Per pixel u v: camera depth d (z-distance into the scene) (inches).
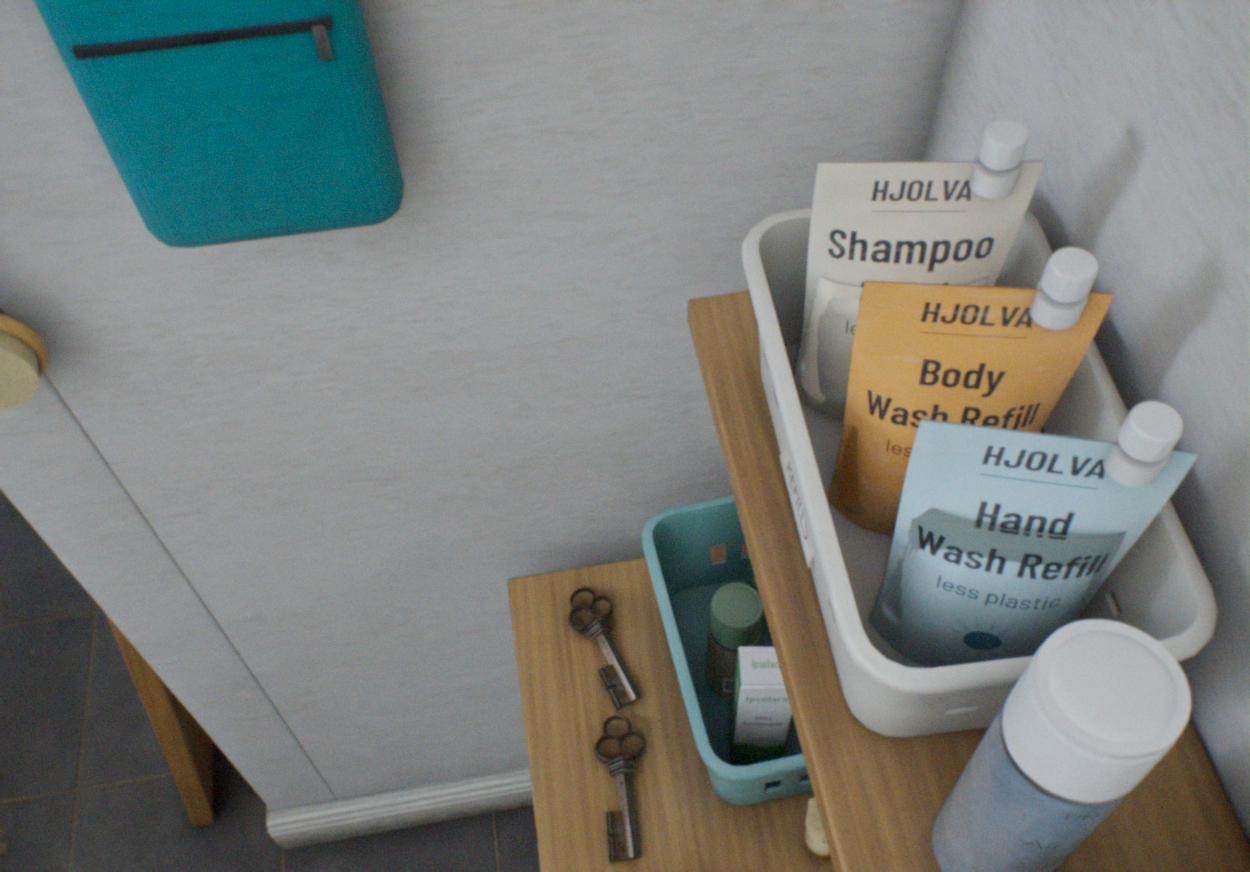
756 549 27.64
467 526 48.27
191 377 38.42
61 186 31.64
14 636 83.13
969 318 22.46
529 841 73.60
